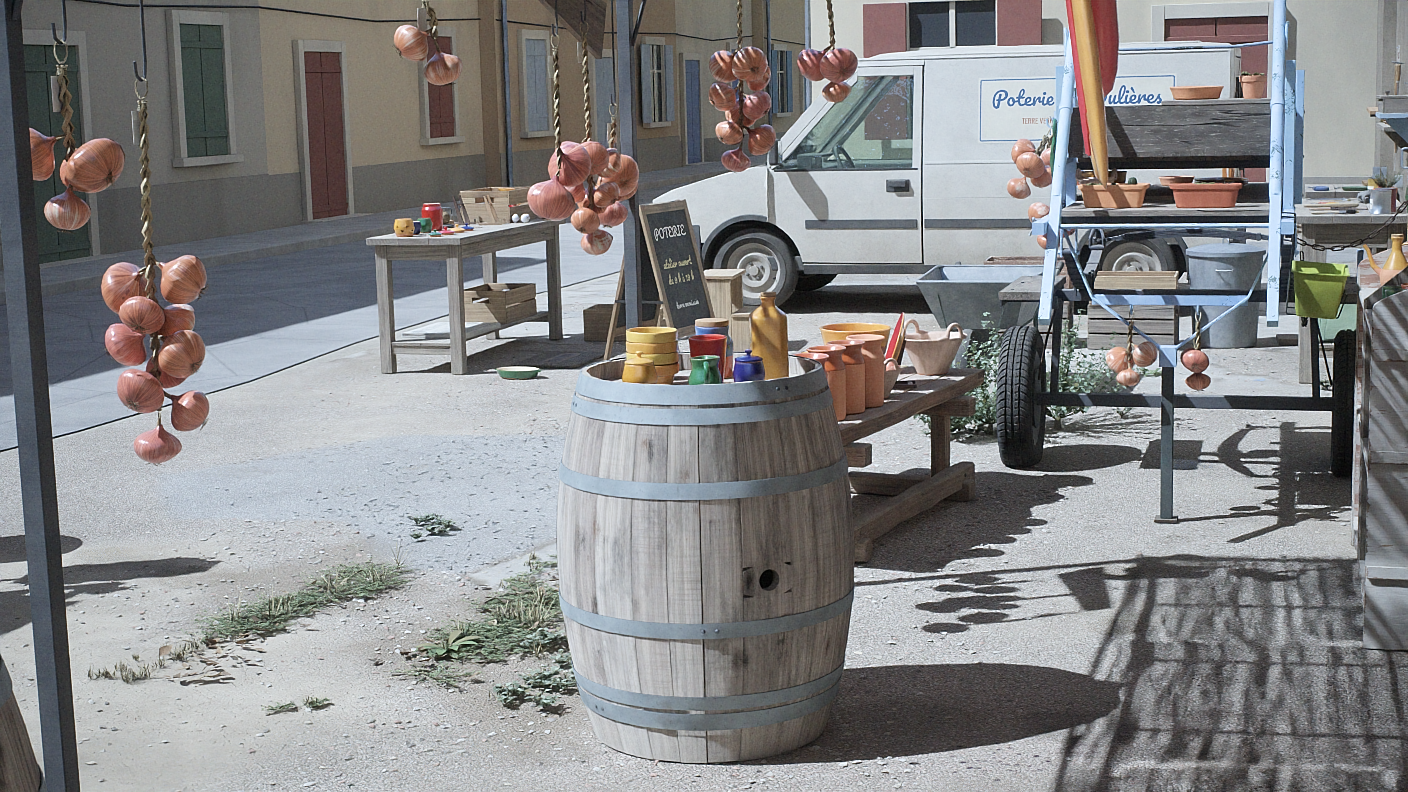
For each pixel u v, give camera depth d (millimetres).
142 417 10069
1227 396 8006
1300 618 5786
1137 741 4753
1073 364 11087
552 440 9087
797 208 13710
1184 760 4610
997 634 5707
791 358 4977
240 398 10624
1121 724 4879
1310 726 4823
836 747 4767
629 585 4574
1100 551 6677
